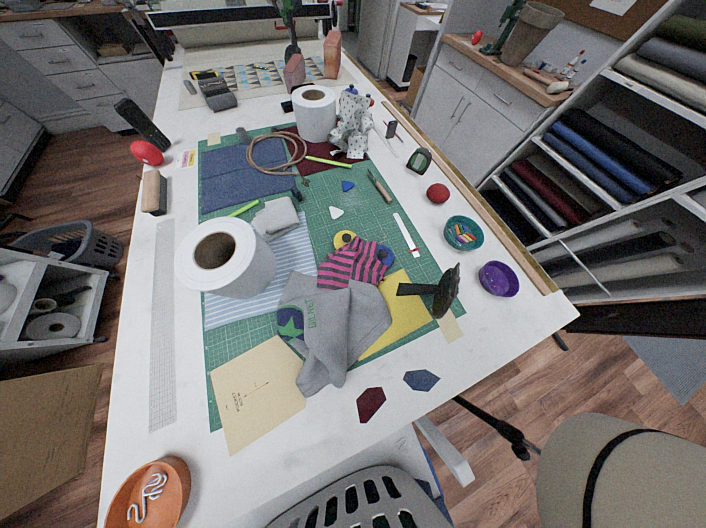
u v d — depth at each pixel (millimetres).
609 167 794
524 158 1243
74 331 927
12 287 768
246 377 287
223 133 559
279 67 782
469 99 1238
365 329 324
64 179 1612
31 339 779
